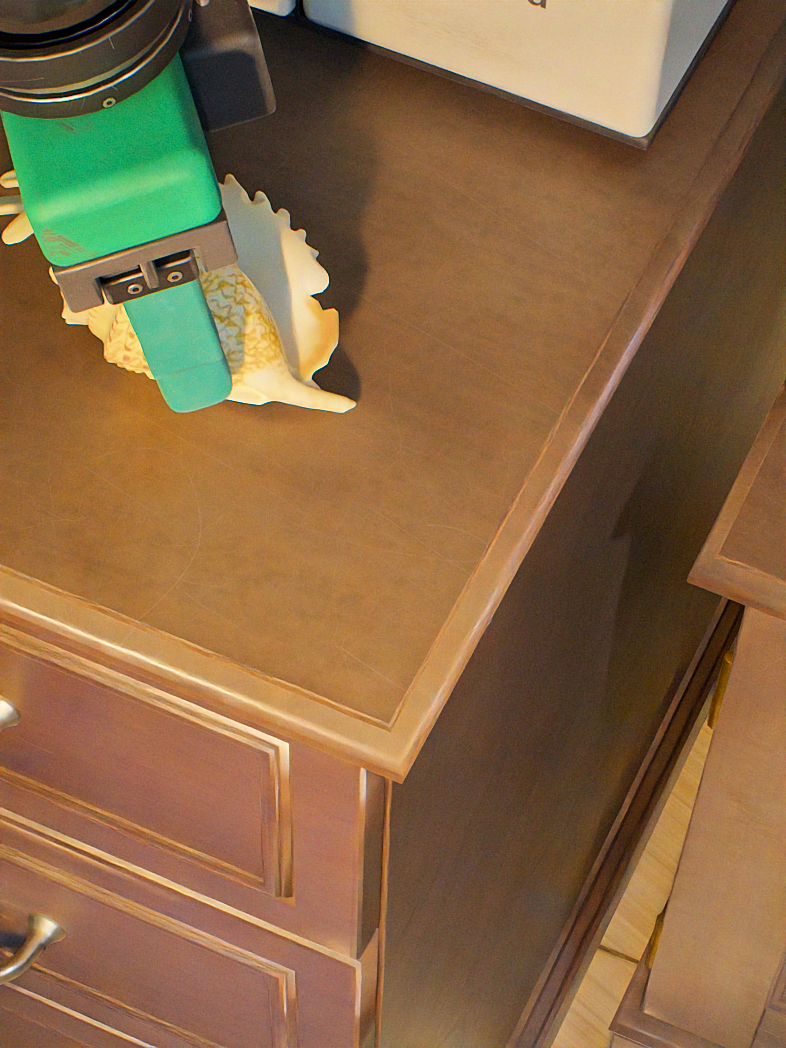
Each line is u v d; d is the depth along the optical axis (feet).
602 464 3.098
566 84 2.620
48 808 2.875
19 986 3.402
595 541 3.284
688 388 3.534
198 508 2.408
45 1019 3.468
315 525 2.412
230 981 3.081
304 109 2.681
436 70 2.696
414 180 2.644
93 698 2.600
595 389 2.547
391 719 2.314
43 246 2.013
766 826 3.842
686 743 5.054
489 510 2.441
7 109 1.986
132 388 2.472
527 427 2.495
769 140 3.338
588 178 2.670
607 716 4.116
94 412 2.453
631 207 2.655
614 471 3.207
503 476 2.463
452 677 2.376
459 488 2.450
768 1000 4.315
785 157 3.541
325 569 2.388
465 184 2.648
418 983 3.326
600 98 2.618
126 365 2.411
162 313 2.192
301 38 2.734
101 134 1.983
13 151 1.991
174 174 1.976
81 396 2.461
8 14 1.861
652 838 5.107
